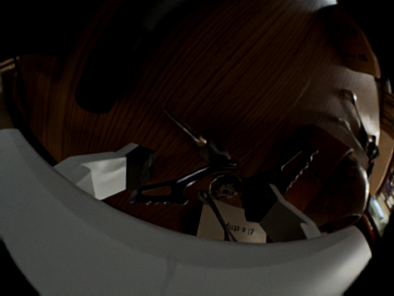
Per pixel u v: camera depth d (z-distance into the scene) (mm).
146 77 78
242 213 129
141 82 79
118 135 98
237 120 89
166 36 64
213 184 62
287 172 90
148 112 89
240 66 72
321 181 53
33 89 69
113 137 99
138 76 77
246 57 69
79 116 90
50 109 85
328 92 68
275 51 63
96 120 92
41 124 93
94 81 51
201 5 51
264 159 103
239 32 60
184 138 97
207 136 96
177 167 109
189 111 88
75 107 86
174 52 70
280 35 56
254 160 104
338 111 73
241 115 88
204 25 60
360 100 56
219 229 108
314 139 73
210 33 63
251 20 54
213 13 54
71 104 85
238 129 92
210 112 88
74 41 56
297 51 59
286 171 92
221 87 80
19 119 85
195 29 62
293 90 75
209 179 114
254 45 64
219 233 106
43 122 92
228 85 79
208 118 90
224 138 96
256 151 100
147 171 63
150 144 101
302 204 67
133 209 141
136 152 56
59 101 82
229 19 56
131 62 56
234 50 67
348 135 83
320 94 71
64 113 88
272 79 74
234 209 128
